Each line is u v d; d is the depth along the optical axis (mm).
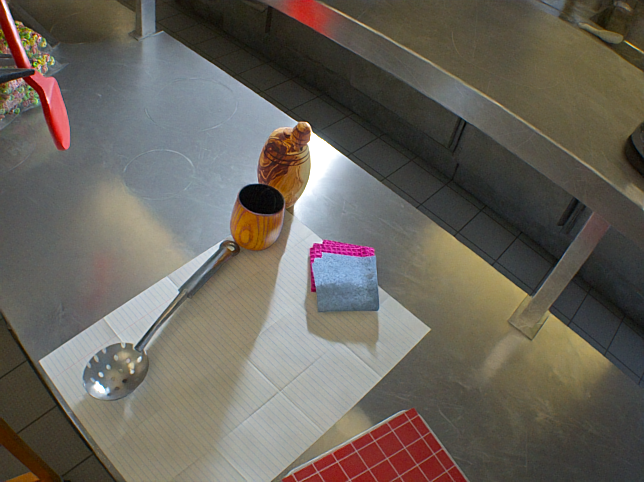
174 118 1002
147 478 568
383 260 847
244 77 2705
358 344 740
